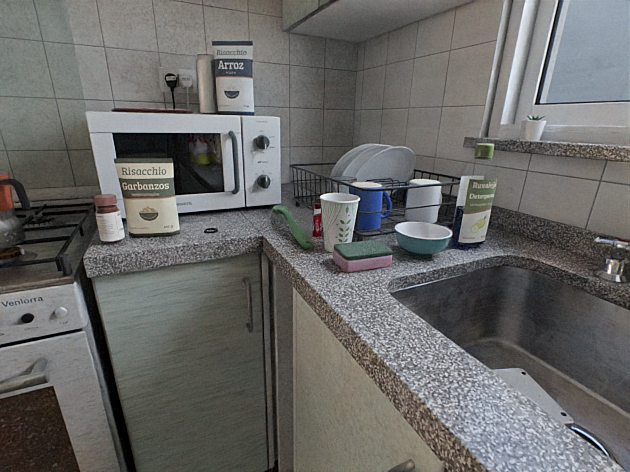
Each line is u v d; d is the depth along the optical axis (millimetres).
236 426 931
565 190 716
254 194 943
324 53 1281
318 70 1292
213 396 865
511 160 817
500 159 842
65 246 689
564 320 616
